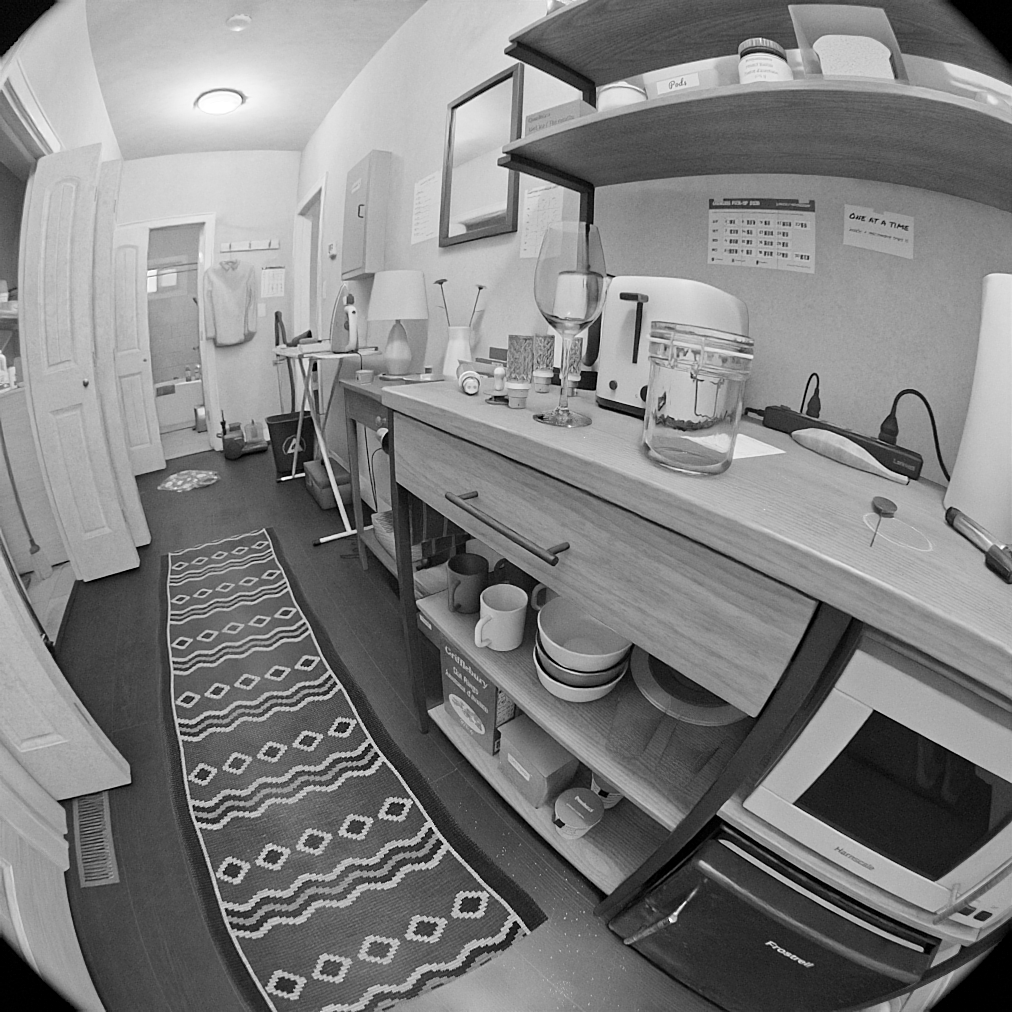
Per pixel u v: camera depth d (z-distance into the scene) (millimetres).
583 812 654
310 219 2888
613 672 567
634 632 377
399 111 1338
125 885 383
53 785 457
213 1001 228
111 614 1214
